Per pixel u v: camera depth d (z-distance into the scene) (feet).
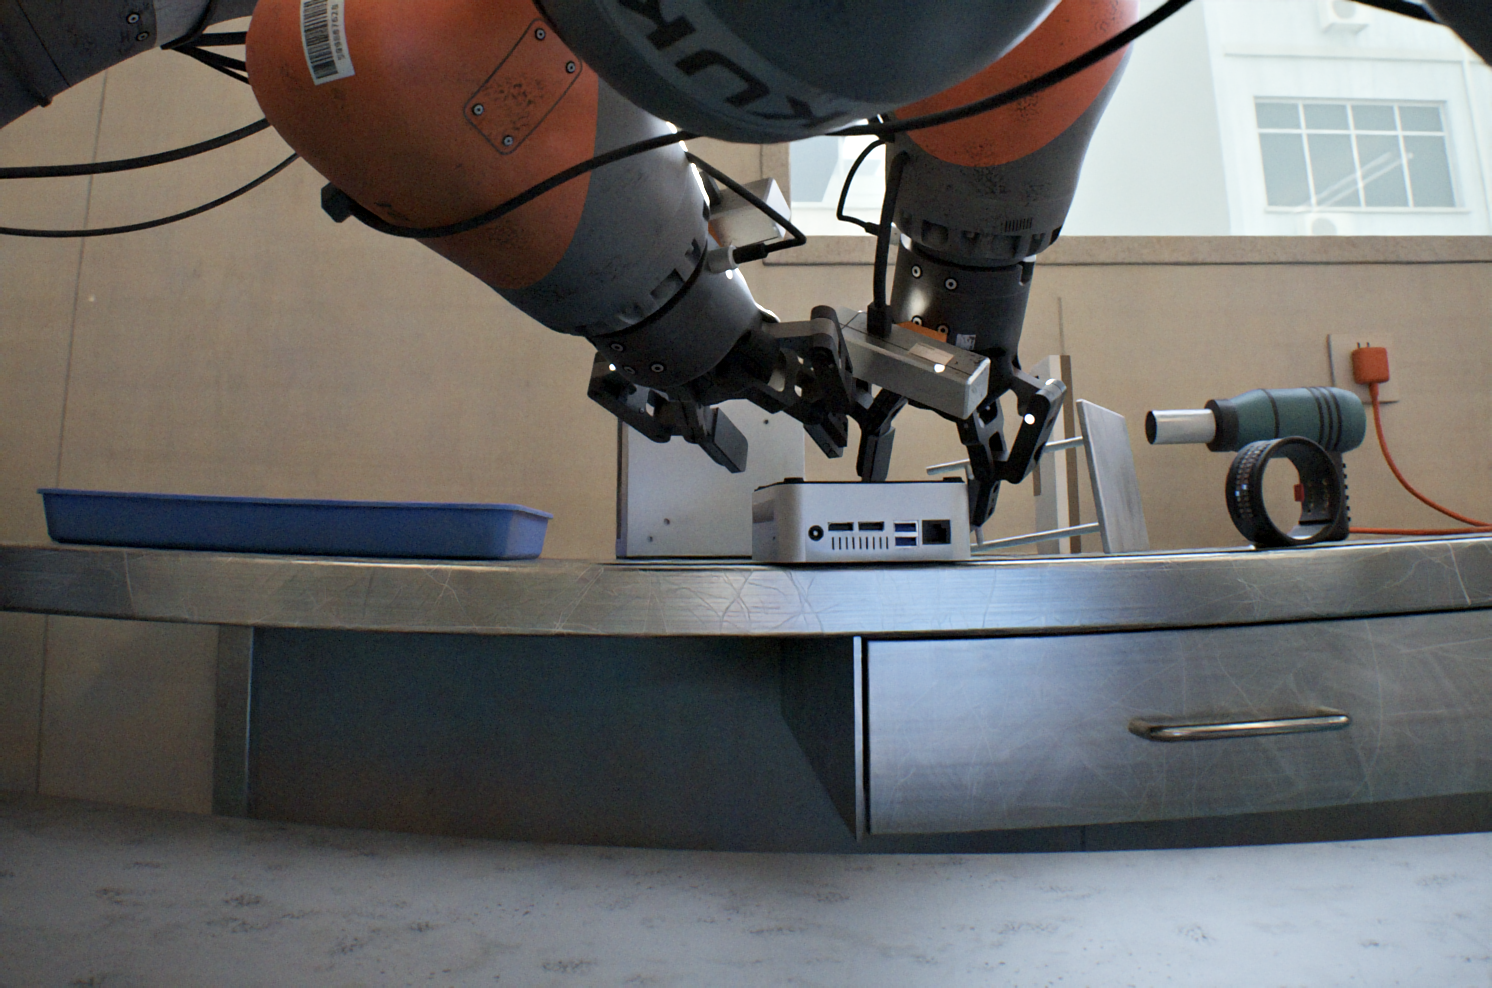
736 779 4.112
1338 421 3.874
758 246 1.774
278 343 4.511
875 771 2.220
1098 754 2.226
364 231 4.627
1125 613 2.172
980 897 1.580
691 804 4.088
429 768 4.112
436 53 1.324
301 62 1.341
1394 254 4.602
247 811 3.806
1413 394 4.473
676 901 1.592
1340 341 4.498
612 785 4.104
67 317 4.529
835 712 2.545
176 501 2.790
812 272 4.594
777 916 1.519
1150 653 2.276
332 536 2.785
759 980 1.273
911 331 2.095
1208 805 2.197
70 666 4.182
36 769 4.077
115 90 4.778
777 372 2.037
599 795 4.094
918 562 2.451
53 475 4.368
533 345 4.516
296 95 1.371
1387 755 2.217
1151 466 4.404
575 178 1.490
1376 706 2.243
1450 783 2.200
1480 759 2.211
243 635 3.953
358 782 4.095
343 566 2.189
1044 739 2.234
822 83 0.947
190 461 4.390
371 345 4.512
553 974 1.287
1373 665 2.264
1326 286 4.587
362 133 1.362
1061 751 2.228
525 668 4.209
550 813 4.076
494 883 1.665
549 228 1.517
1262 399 3.924
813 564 2.362
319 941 1.364
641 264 1.636
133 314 4.535
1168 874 1.639
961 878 1.683
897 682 2.264
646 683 4.199
